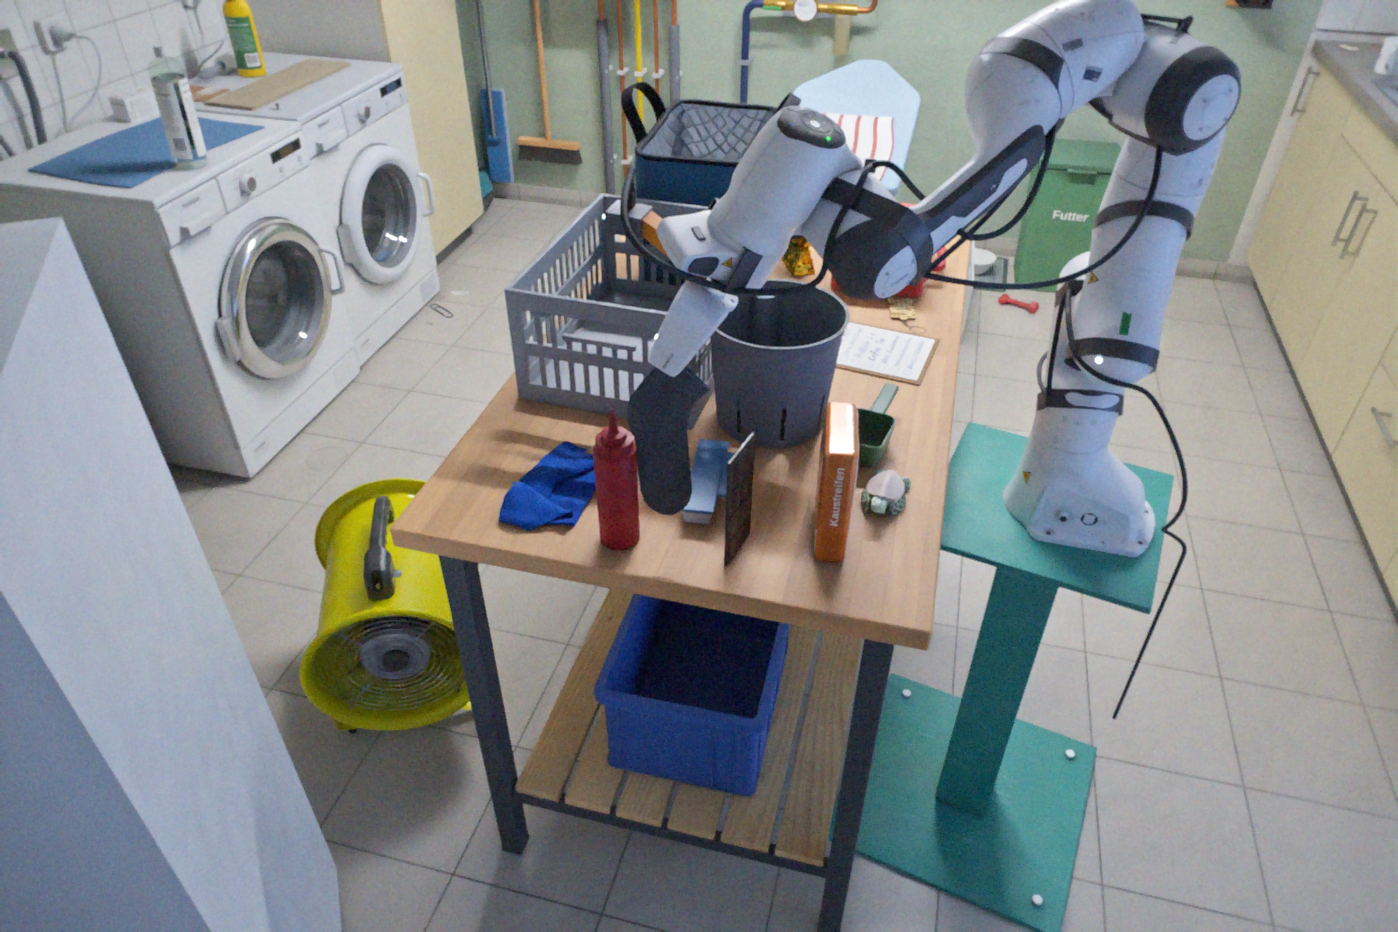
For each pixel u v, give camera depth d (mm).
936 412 1553
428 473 2806
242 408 2668
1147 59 1018
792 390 1397
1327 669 2241
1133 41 985
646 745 1691
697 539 1305
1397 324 2475
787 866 1652
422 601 1881
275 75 3030
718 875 1827
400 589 1885
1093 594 1352
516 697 2159
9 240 971
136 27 2874
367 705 2010
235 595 2407
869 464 1424
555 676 2208
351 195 2981
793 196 929
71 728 777
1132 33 980
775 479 1411
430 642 1969
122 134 2595
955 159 3832
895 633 1188
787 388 1392
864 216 950
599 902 1783
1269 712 2141
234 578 2455
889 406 1566
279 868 1347
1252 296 3729
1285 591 2445
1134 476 1439
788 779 1995
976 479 1551
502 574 2473
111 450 1011
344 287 2892
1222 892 1807
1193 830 1909
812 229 992
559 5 3873
